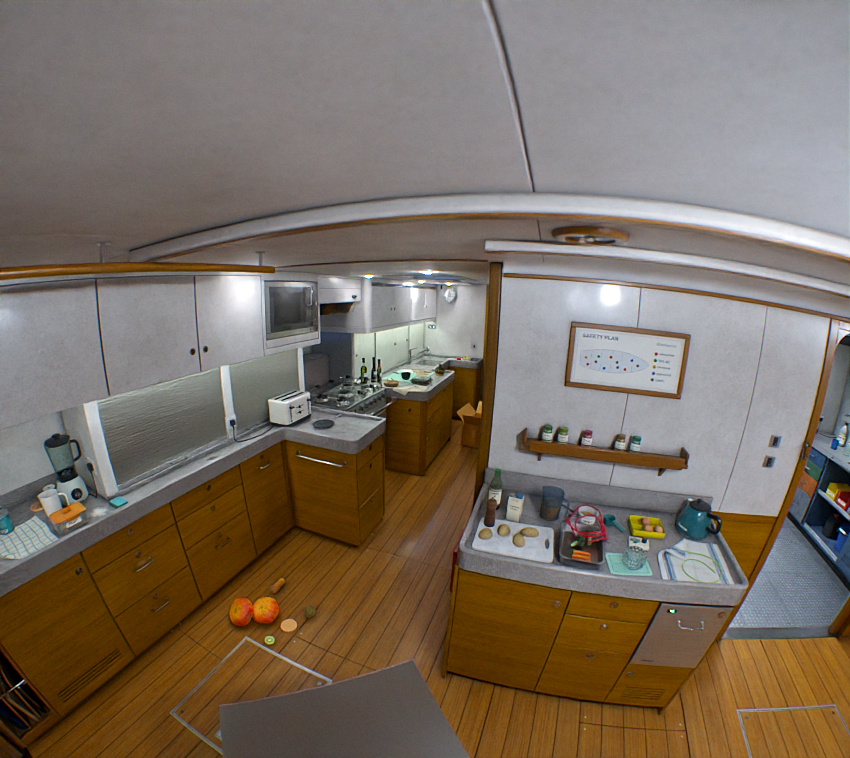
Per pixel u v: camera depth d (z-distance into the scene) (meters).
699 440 1.419
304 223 0.632
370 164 0.401
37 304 0.953
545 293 1.545
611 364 1.502
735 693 1.154
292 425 2.620
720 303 1.257
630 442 1.550
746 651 1.381
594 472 1.647
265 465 2.422
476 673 1.502
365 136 0.317
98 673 1.143
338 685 0.846
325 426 2.628
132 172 0.324
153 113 0.211
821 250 0.339
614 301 1.440
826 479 2.095
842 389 2.333
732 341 1.269
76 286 1.097
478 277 3.040
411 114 0.270
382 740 0.688
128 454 1.586
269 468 2.465
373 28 0.153
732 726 0.987
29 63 0.101
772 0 0.067
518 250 0.950
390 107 0.257
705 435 1.403
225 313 1.917
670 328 1.372
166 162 0.319
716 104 0.168
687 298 1.312
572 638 1.263
